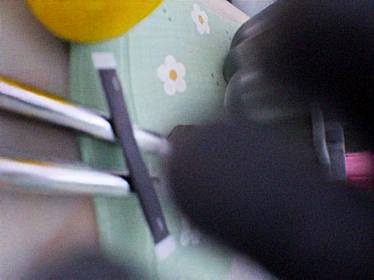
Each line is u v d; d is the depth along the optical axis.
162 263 0.141
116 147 0.127
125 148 0.105
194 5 0.212
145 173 0.110
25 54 0.095
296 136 0.153
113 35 0.092
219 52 0.239
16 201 0.087
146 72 0.152
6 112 0.081
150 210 0.108
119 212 0.122
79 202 0.108
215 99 0.218
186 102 0.182
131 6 0.077
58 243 0.097
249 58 0.184
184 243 0.160
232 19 0.288
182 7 0.196
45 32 0.103
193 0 0.217
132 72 0.143
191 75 0.193
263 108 0.169
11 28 0.091
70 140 0.109
